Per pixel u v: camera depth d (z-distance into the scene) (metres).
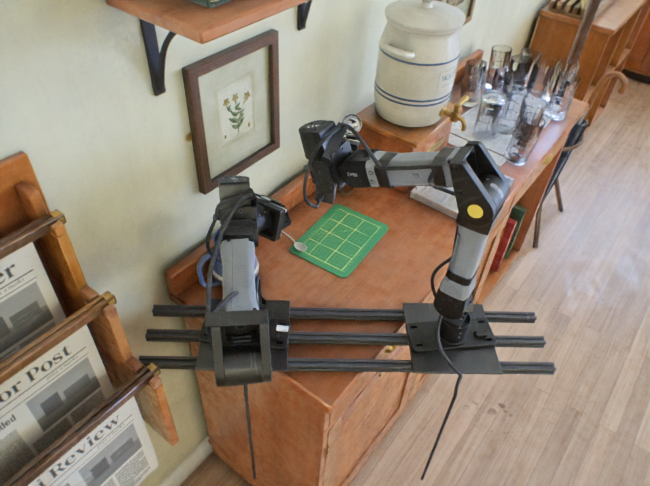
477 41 2.215
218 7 0.804
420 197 1.549
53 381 0.904
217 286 1.291
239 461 1.719
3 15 0.736
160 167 1.100
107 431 0.955
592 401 2.108
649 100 3.962
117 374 1.083
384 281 1.326
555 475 1.887
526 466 1.906
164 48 0.920
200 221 1.285
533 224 2.874
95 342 1.054
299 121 1.431
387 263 1.372
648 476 1.899
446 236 1.457
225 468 1.854
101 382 1.007
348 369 1.127
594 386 2.158
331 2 1.310
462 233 0.962
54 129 0.873
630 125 3.683
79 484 0.959
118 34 0.888
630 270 2.651
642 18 3.256
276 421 1.338
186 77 1.032
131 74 0.944
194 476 1.830
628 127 3.663
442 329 1.141
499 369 1.122
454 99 2.018
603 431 2.017
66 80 0.852
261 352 0.819
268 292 1.284
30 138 0.847
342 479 1.648
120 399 0.934
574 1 2.612
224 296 0.854
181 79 1.040
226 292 0.858
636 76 4.180
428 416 2.030
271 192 1.478
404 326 1.255
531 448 1.955
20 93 0.802
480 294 2.351
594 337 2.338
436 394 2.100
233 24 0.784
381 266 1.363
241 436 1.571
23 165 0.841
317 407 1.149
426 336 1.164
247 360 0.827
